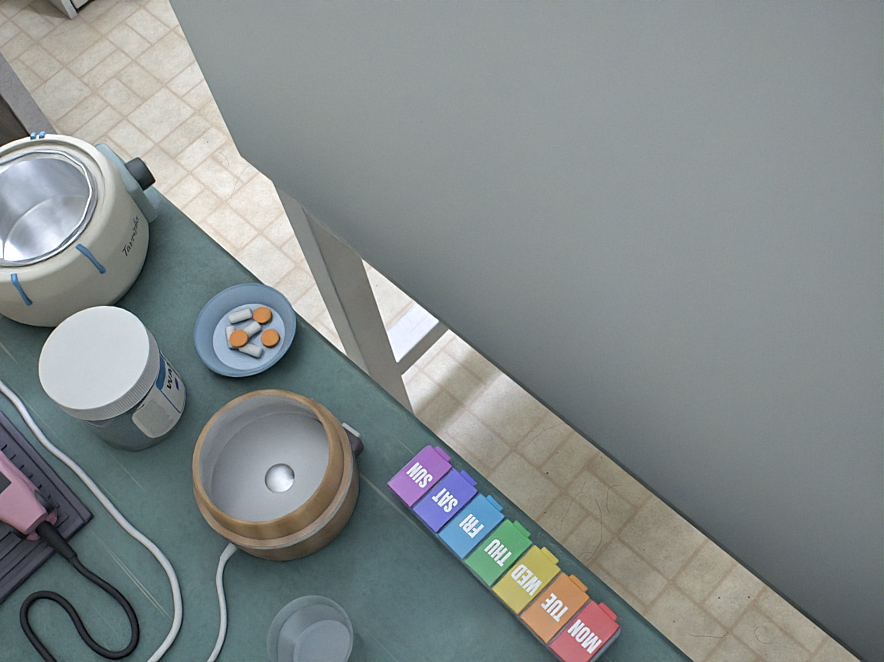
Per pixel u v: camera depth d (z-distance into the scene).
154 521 0.776
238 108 0.921
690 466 0.737
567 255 0.634
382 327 1.372
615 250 0.582
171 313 0.857
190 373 0.830
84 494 0.792
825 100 0.375
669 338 0.612
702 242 0.508
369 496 0.766
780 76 0.384
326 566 0.745
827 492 0.605
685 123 0.448
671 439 0.726
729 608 1.486
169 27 2.135
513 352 0.845
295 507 0.738
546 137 0.547
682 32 0.406
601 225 0.573
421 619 0.720
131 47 2.122
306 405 0.723
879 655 0.730
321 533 0.717
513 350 0.841
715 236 0.495
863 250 0.421
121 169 0.846
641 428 0.754
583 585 0.694
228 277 0.867
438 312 0.919
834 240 0.430
